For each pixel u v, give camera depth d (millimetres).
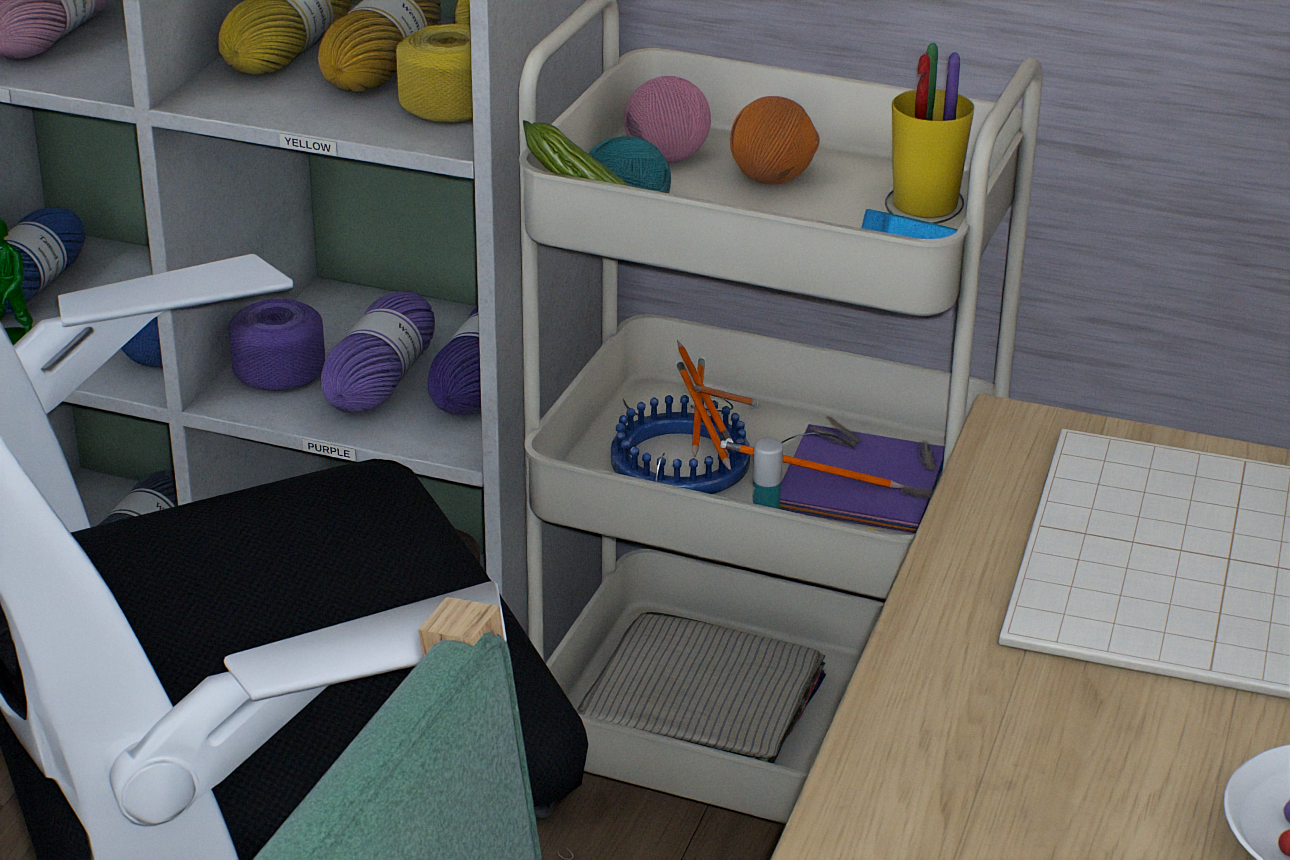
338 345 2444
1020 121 2180
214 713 1593
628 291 2612
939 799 1433
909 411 2395
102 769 1626
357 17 2290
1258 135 2279
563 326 2460
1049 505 1699
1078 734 1488
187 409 2456
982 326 2486
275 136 2236
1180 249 2366
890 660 1552
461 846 1270
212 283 2059
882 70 2377
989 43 2324
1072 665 1549
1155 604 1596
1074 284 2425
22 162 2728
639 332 2459
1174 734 1489
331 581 1943
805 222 1981
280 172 2569
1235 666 1537
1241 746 1479
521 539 2457
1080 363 2469
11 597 1549
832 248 1989
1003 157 2096
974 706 1511
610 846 2498
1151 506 1699
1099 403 2485
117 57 2381
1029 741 1481
